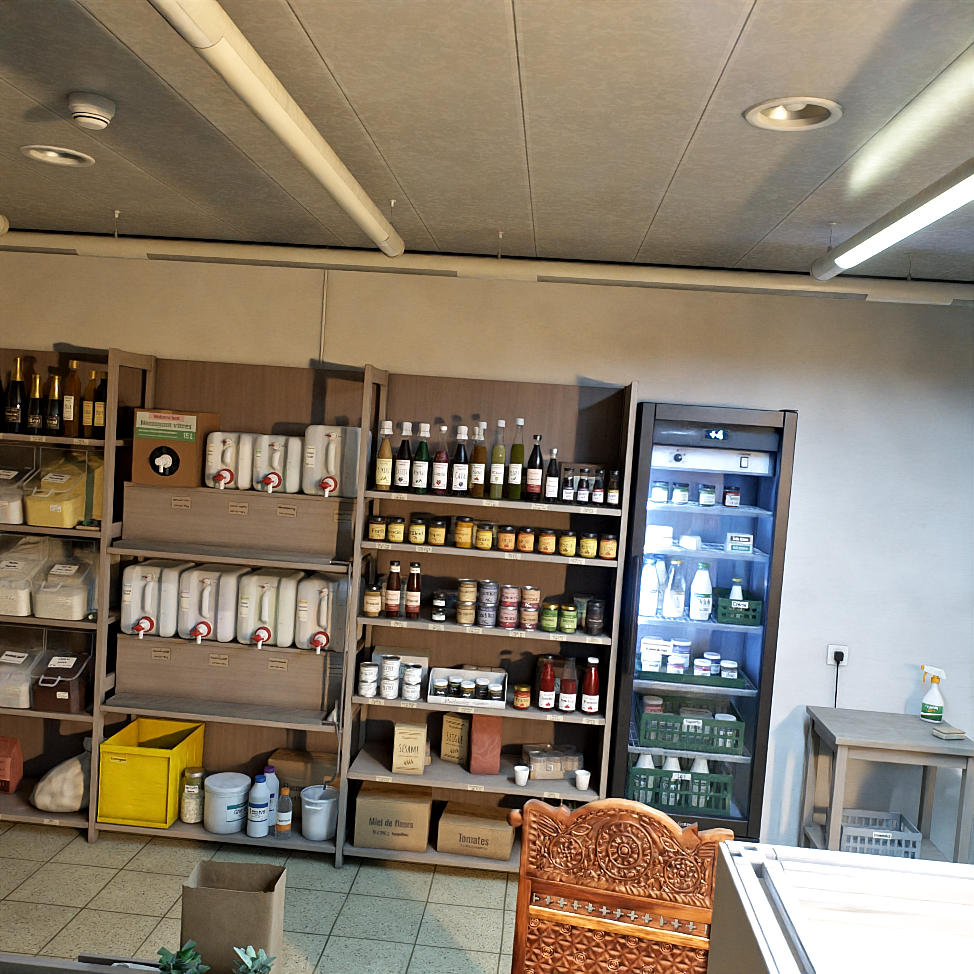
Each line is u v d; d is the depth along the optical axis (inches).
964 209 108.96
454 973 122.84
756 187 105.72
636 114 84.65
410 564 147.20
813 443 156.26
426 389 159.13
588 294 157.61
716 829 88.82
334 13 67.88
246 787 152.81
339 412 160.50
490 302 158.93
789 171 98.79
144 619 153.16
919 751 138.94
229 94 86.77
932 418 154.56
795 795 159.97
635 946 90.00
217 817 151.01
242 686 154.00
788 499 138.89
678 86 77.30
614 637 143.73
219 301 162.46
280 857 151.73
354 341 161.09
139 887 139.24
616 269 136.41
